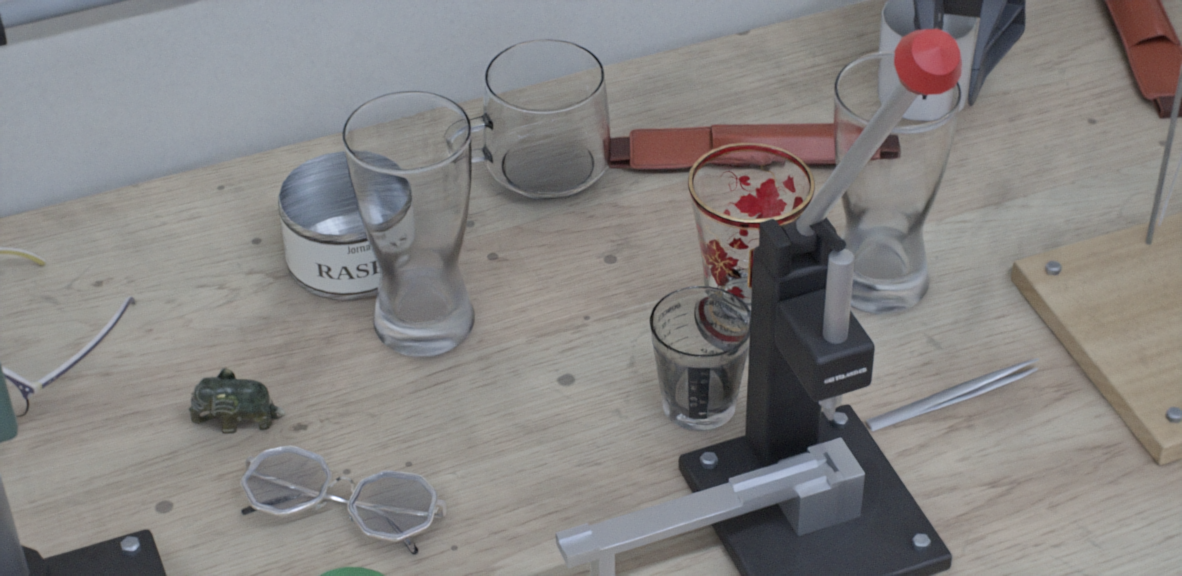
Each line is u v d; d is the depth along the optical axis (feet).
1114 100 5.462
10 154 5.174
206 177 5.289
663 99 5.488
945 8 5.193
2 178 5.208
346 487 4.547
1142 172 5.257
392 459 4.604
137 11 5.055
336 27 5.294
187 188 5.259
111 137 5.252
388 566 4.390
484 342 4.858
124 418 4.701
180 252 5.091
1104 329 4.777
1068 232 5.101
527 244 5.095
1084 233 5.098
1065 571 4.357
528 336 4.870
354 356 4.831
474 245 5.095
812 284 4.192
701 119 5.427
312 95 5.397
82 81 5.120
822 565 4.318
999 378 4.755
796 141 5.251
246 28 5.198
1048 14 5.732
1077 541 4.414
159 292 4.991
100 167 5.295
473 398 4.732
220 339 4.876
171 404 4.730
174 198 5.233
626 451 4.612
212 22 5.152
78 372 4.805
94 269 5.051
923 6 5.020
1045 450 4.598
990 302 4.931
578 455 4.605
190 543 4.441
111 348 4.859
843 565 4.317
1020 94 5.485
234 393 4.597
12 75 5.038
